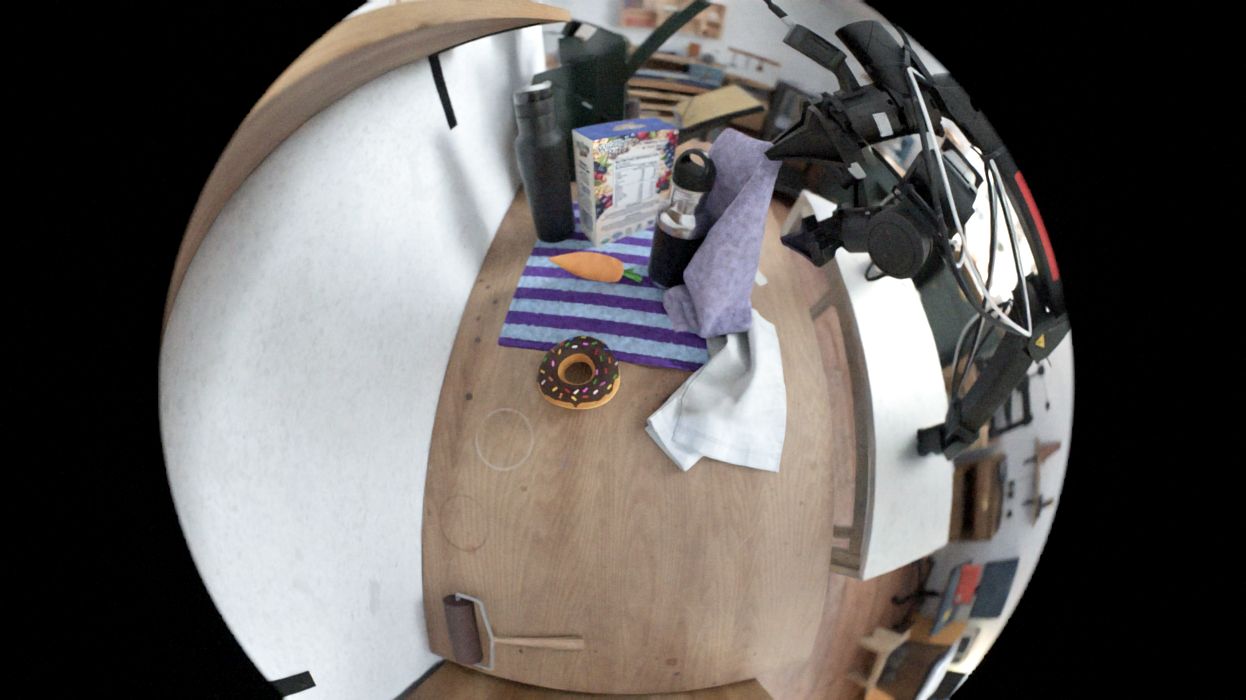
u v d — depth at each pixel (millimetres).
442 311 350
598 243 437
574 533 307
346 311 177
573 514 315
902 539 255
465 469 327
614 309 403
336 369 172
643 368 378
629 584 286
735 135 206
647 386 370
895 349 374
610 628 264
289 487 106
